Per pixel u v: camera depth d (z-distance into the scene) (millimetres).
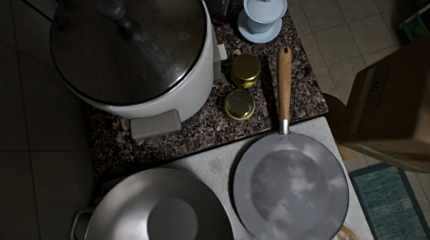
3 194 219
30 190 250
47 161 286
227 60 406
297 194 343
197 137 381
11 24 293
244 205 339
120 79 207
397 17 1369
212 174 364
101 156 380
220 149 372
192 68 217
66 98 365
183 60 213
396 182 1183
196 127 384
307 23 1380
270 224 336
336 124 835
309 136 371
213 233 312
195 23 220
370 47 1337
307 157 353
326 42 1352
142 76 207
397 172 1192
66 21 221
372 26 1362
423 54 451
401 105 455
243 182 346
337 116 853
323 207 338
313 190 343
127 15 211
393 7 1382
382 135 476
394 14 1373
